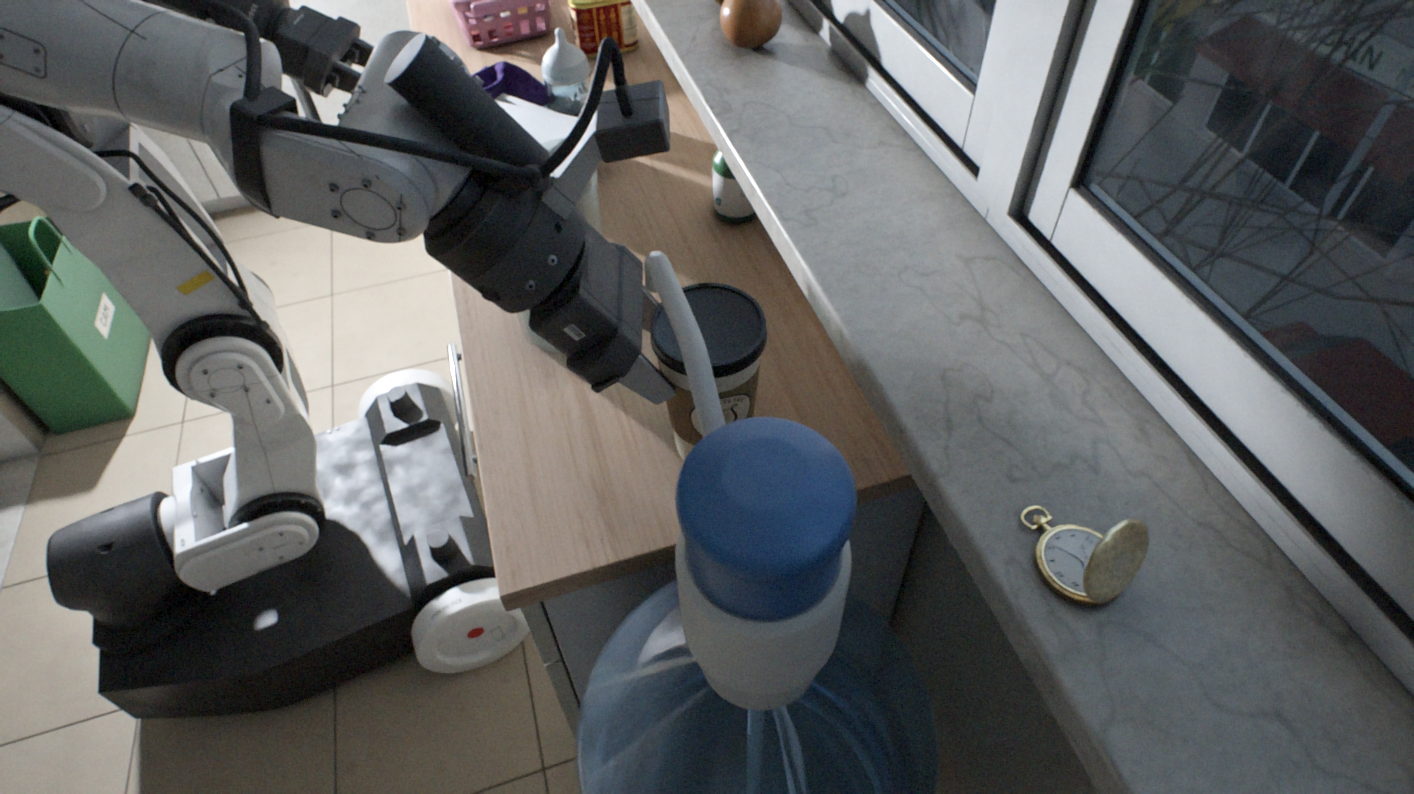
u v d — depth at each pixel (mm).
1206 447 519
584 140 486
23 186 822
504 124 469
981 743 799
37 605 1550
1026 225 674
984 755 799
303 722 1389
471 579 1361
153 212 901
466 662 1409
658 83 488
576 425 758
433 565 1339
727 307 644
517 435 752
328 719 1391
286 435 1194
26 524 1673
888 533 798
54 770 1348
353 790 1314
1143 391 562
